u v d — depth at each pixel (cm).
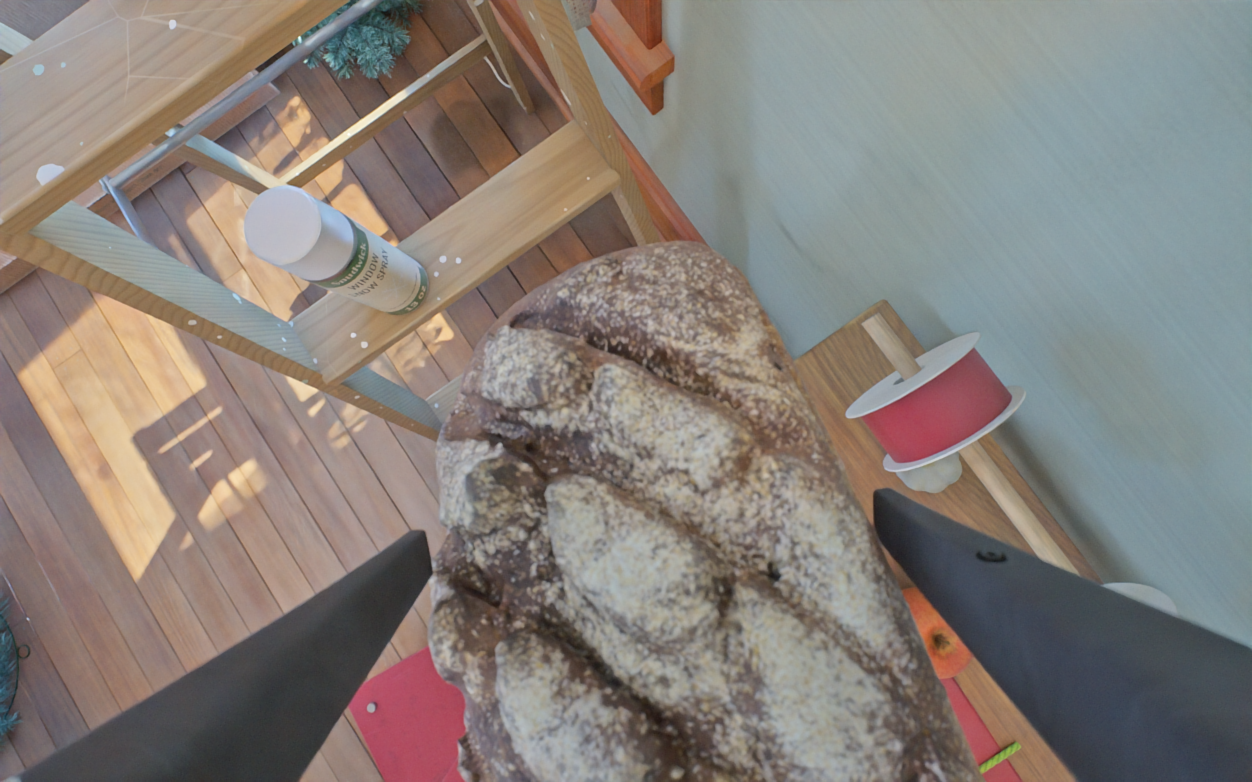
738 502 9.5
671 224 108.0
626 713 8.6
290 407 126.2
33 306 131.9
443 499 11.1
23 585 127.2
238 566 124.4
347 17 53.6
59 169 34.6
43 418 129.8
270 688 6.7
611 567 9.0
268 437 126.1
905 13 32.6
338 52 117.4
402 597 10.1
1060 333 37.6
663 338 10.9
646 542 9.1
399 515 122.9
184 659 123.6
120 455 127.9
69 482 128.2
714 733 8.6
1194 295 27.8
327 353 64.0
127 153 35.8
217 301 53.2
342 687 8.0
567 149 63.9
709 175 78.5
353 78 131.0
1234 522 34.5
